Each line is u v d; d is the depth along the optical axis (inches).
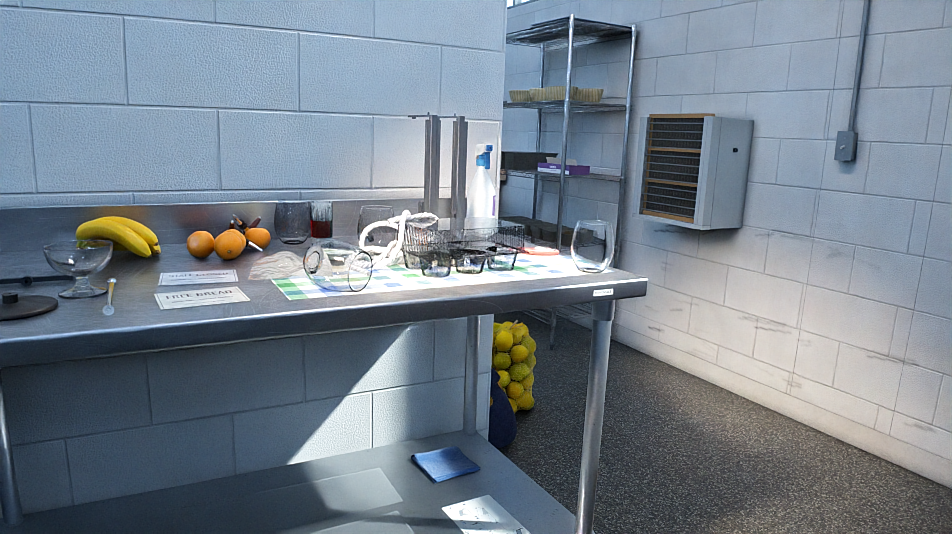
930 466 89.28
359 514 61.22
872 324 96.11
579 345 145.81
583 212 157.85
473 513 62.11
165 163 59.95
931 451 89.24
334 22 64.70
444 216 73.98
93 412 61.27
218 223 62.32
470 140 74.82
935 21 84.71
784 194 108.25
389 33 67.65
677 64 127.36
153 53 57.53
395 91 69.30
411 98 70.33
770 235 111.32
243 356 67.31
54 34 53.53
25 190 54.89
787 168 107.35
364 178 69.67
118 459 63.26
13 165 54.07
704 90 121.85
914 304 90.35
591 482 57.57
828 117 100.05
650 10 132.68
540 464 91.68
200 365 65.35
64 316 36.57
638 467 91.63
